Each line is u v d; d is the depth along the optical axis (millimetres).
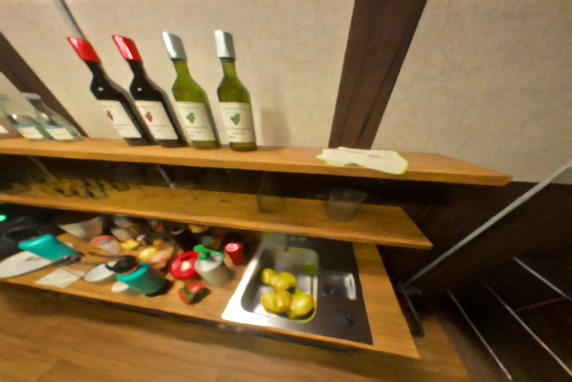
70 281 606
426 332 1060
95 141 546
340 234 483
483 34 334
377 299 573
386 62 381
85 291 575
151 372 866
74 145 469
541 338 600
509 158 486
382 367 904
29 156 770
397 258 934
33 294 1185
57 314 1105
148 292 527
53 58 482
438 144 489
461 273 942
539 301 620
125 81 496
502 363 698
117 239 817
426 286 1112
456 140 474
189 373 866
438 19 329
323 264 703
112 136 642
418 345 997
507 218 634
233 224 519
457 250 807
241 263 685
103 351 938
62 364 886
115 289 500
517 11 309
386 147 517
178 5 369
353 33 358
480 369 774
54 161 793
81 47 341
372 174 325
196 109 379
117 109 407
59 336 997
